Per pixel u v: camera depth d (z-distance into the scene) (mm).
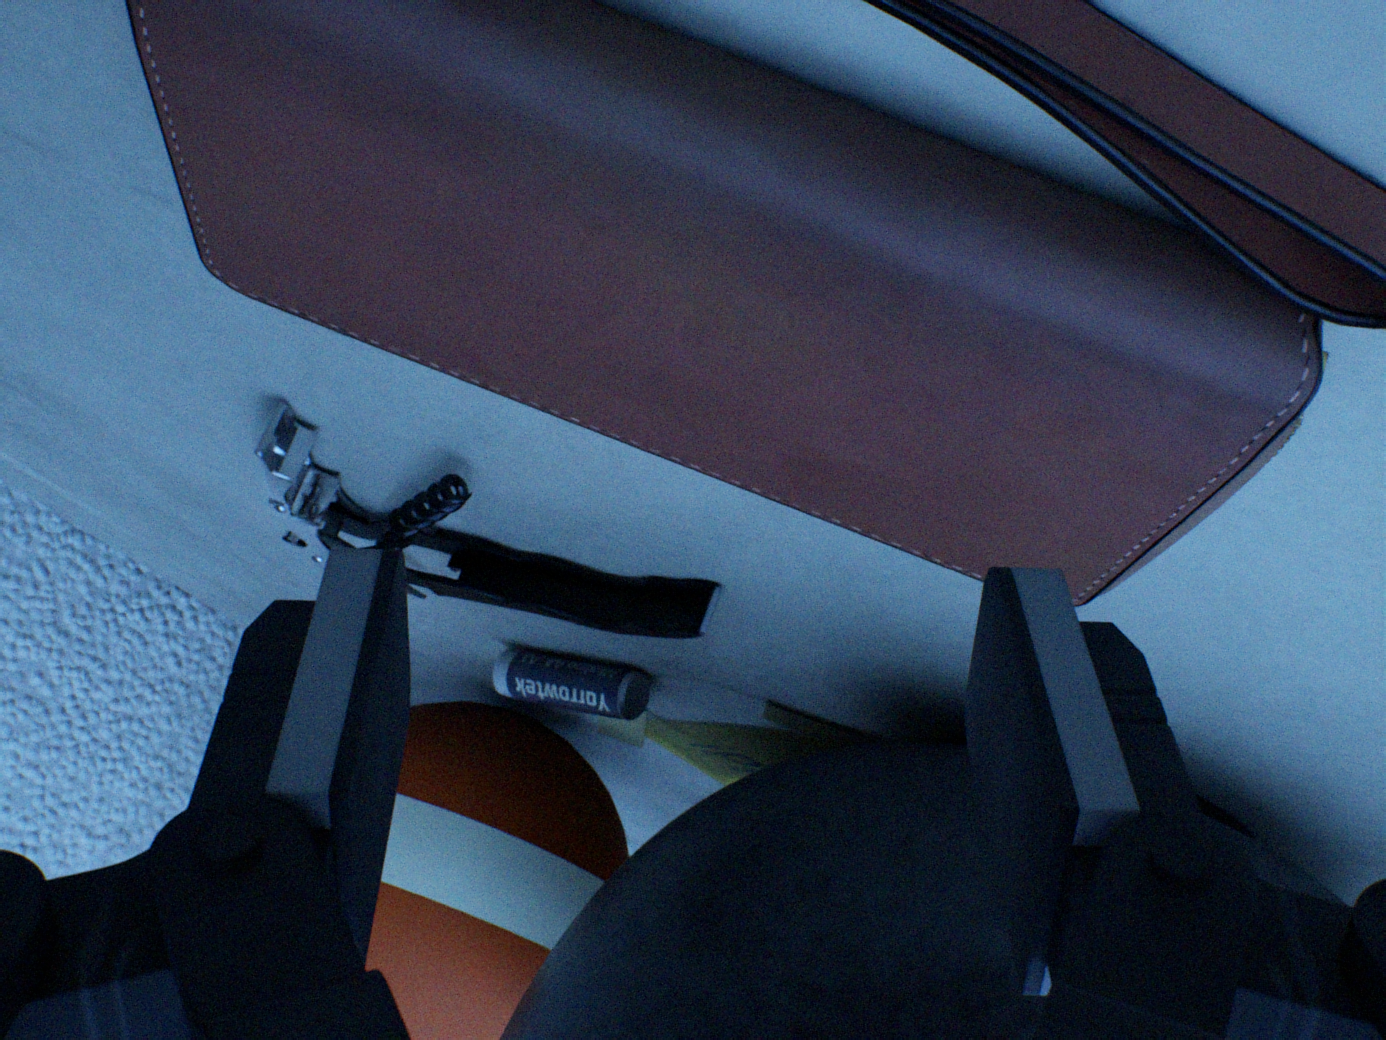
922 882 369
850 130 222
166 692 726
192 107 253
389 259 274
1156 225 226
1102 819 148
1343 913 144
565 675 517
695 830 419
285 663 164
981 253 222
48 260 386
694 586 424
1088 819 148
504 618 517
